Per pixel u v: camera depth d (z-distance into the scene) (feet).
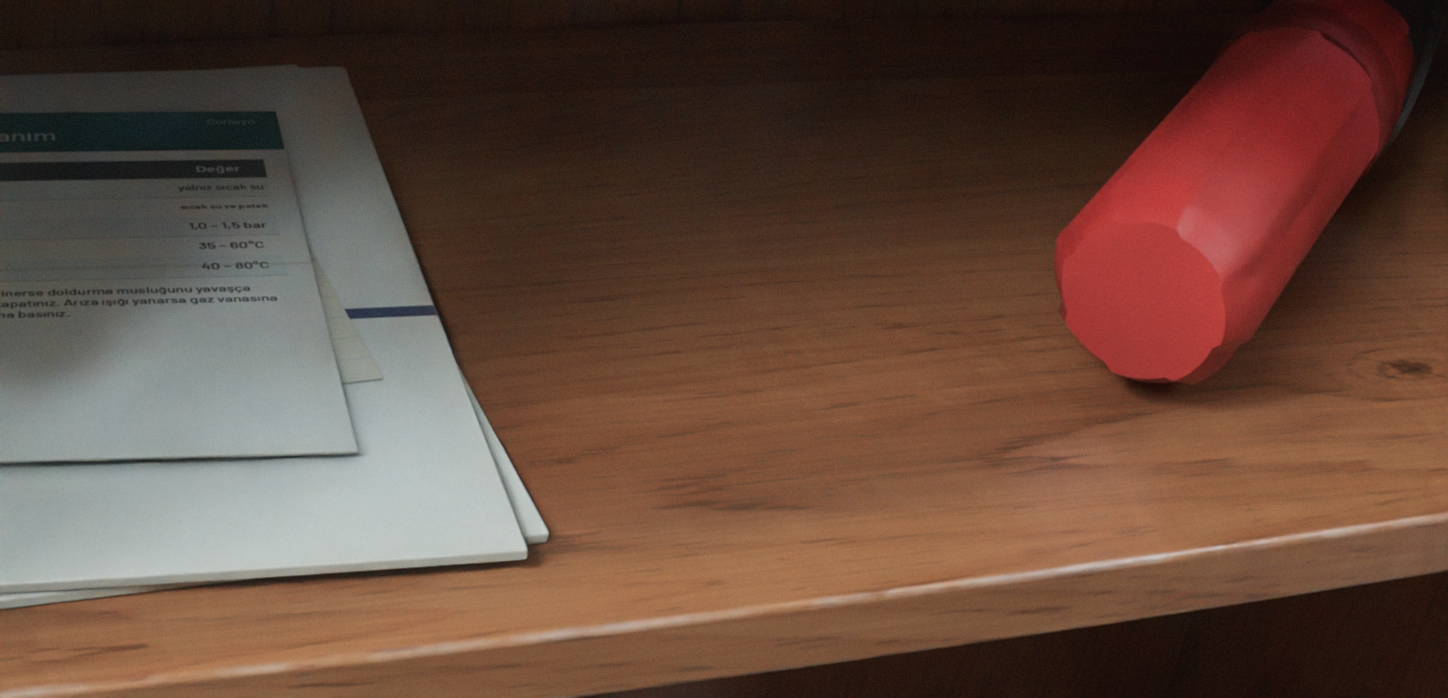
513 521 1.569
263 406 1.624
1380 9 2.174
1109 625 3.018
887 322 1.885
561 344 1.791
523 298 1.838
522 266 1.877
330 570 1.507
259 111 1.979
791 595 1.577
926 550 1.638
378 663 1.470
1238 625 2.965
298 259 1.792
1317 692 2.812
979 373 1.841
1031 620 1.659
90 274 1.733
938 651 2.929
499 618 1.511
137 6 2.097
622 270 1.894
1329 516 1.742
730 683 2.831
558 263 1.889
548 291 1.851
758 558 1.603
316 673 1.456
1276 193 1.825
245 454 1.574
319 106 2.016
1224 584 1.713
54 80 1.992
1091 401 1.830
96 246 1.767
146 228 1.798
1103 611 1.681
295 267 1.782
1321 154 1.920
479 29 2.236
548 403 1.722
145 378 1.631
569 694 1.541
